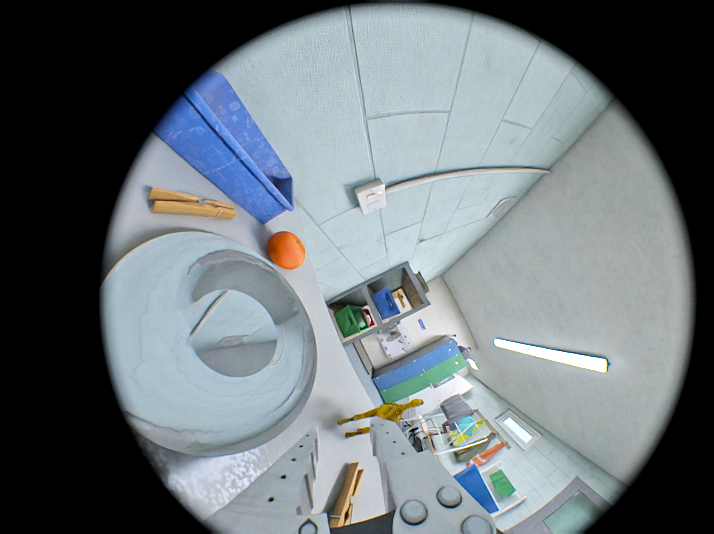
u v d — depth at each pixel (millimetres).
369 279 1020
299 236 210
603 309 370
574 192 324
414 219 555
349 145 181
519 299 1172
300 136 121
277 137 101
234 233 71
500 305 1512
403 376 2149
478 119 164
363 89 84
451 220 695
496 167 354
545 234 651
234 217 71
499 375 2062
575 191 315
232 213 62
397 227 562
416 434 2348
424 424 1994
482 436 1574
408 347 2549
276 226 143
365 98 100
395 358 2628
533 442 947
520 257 970
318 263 529
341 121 128
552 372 896
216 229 52
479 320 2160
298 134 116
